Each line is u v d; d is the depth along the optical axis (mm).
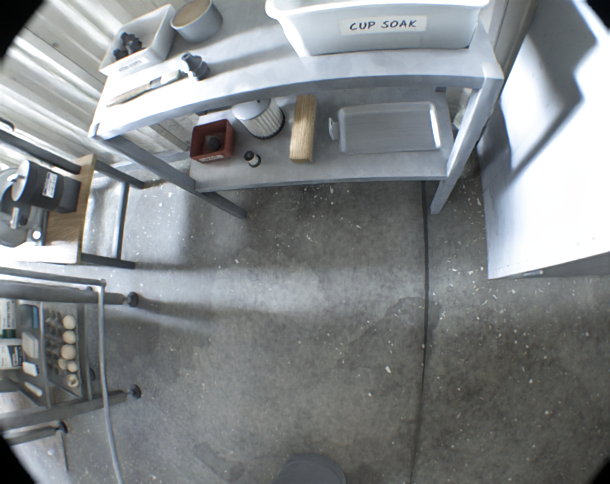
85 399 767
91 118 763
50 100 618
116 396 894
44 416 572
